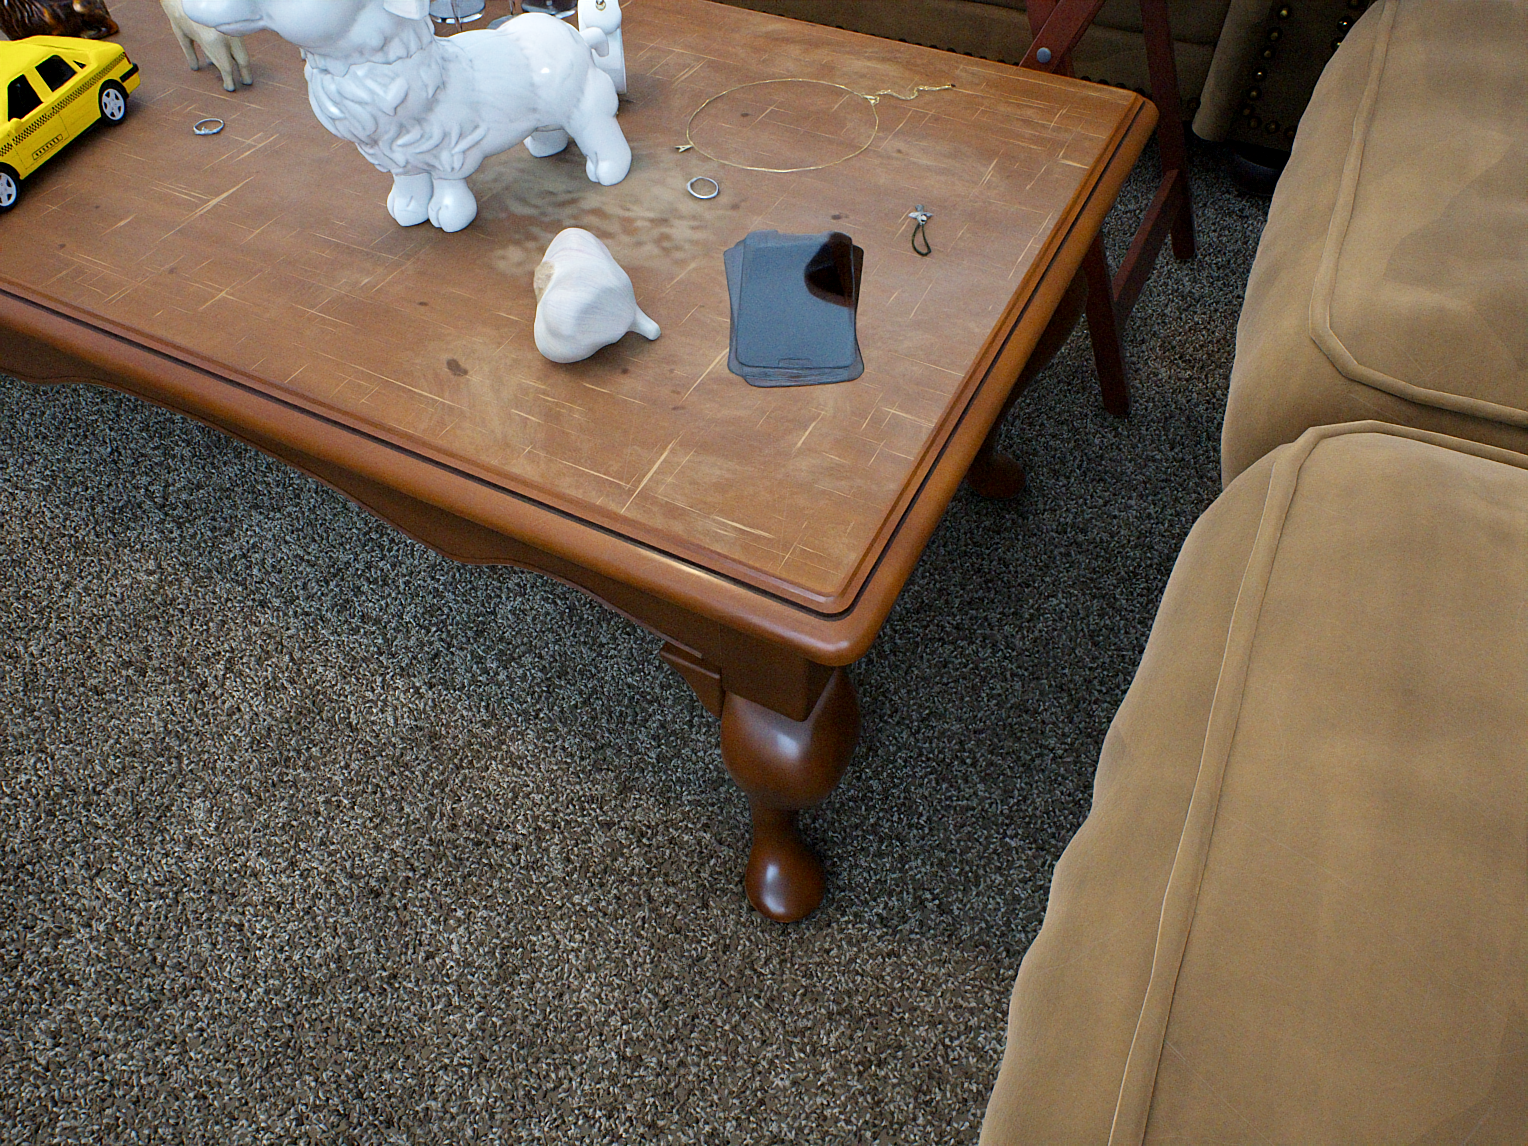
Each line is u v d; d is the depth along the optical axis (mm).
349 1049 697
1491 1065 277
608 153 650
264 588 960
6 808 811
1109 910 345
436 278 600
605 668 896
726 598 459
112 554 979
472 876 775
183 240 626
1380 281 521
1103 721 858
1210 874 335
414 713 872
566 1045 698
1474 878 308
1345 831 325
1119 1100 295
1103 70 1323
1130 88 1323
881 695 876
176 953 737
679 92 747
